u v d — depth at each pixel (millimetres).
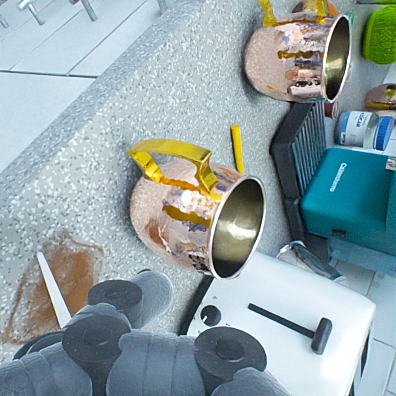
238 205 318
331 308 370
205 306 404
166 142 242
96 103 264
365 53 758
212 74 356
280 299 391
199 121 357
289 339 364
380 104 854
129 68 283
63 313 270
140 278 168
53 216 246
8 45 580
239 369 100
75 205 259
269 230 591
